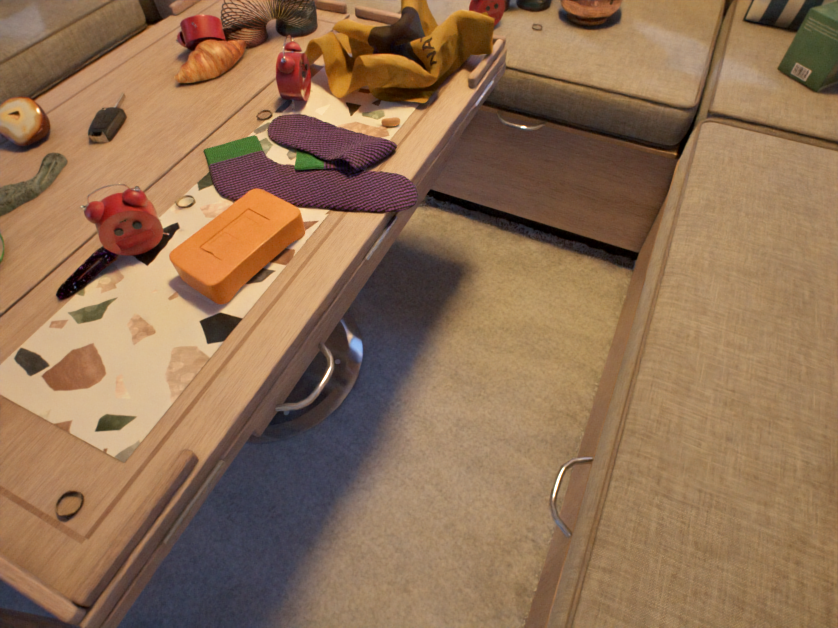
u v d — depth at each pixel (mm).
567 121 1048
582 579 482
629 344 682
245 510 949
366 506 951
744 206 762
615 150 1058
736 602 465
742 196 776
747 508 513
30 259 610
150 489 450
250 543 915
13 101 719
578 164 1119
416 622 843
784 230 734
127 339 541
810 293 668
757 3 1071
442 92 809
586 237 1308
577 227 1248
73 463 464
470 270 1284
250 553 906
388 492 966
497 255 1313
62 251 617
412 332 1177
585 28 1085
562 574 538
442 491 967
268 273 593
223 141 740
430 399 1078
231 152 716
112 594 408
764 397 582
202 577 884
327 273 593
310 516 942
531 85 1017
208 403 498
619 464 546
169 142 740
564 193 1191
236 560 899
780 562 483
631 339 681
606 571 482
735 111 917
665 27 1093
